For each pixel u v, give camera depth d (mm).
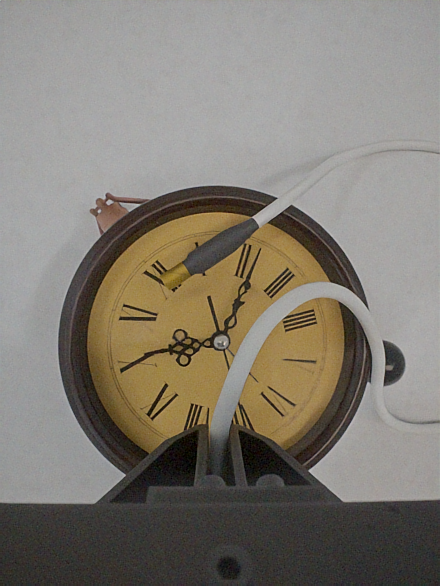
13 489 183
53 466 185
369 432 202
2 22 191
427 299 209
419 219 210
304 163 205
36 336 187
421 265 209
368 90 210
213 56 202
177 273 146
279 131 204
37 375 186
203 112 200
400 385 205
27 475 184
